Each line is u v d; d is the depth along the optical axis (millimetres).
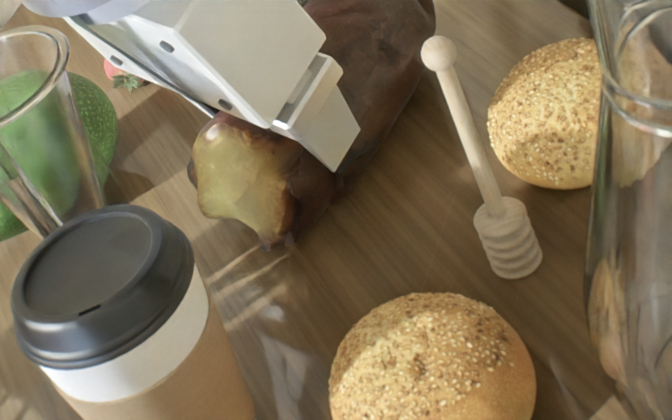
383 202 601
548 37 649
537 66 577
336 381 495
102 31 557
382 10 624
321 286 575
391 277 564
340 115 578
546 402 488
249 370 553
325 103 564
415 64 624
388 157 624
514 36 659
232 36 513
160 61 543
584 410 479
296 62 540
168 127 707
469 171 596
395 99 616
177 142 694
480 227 530
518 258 533
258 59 525
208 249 621
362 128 603
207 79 523
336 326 554
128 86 745
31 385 594
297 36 537
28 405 585
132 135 714
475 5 691
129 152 703
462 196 586
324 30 621
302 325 562
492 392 467
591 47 577
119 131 721
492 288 539
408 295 517
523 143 560
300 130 547
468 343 477
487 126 615
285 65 536
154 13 503
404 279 560
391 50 620
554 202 563
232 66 516
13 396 593
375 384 478
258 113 531
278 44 531
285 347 556
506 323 496
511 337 488
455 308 494
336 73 554
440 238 571
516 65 593
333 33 619
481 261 552
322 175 590
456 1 699
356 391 482
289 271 589
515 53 648
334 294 569
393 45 622
